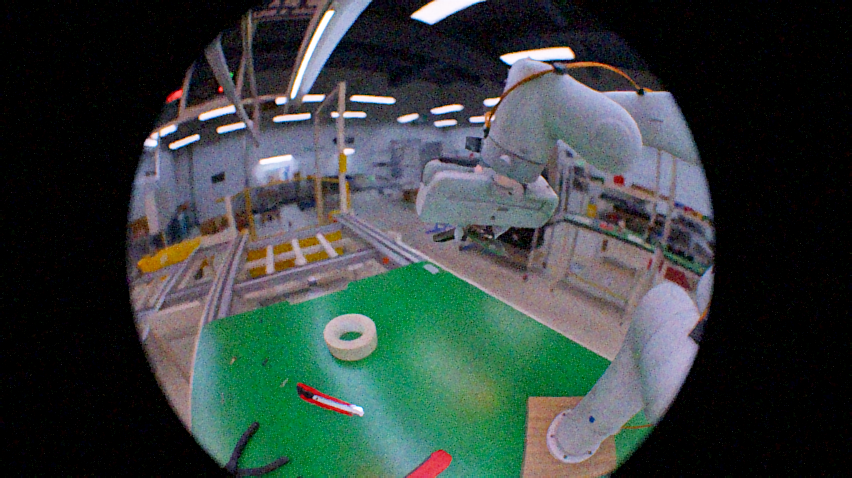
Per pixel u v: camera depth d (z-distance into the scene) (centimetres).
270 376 37.4
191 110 84.3
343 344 45.9
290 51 360.2
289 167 658.1
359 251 115.3
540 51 194.3
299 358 44.4
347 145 803.5
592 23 158.7
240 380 33.4
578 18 175.4
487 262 278.9
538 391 36.2
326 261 105.2
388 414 33.9
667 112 8.9
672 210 103.4
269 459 18.8
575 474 14.9
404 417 33.4
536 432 26.0
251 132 88.2
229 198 133.2
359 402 35.9
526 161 20.0
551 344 48.7
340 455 24.2
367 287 76.4
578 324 158.2
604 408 15.8
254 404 29.1
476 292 73.9
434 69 604.1
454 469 22.9
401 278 82.6
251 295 108.8
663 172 324.3
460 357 48.0
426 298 71.0
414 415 33.9
